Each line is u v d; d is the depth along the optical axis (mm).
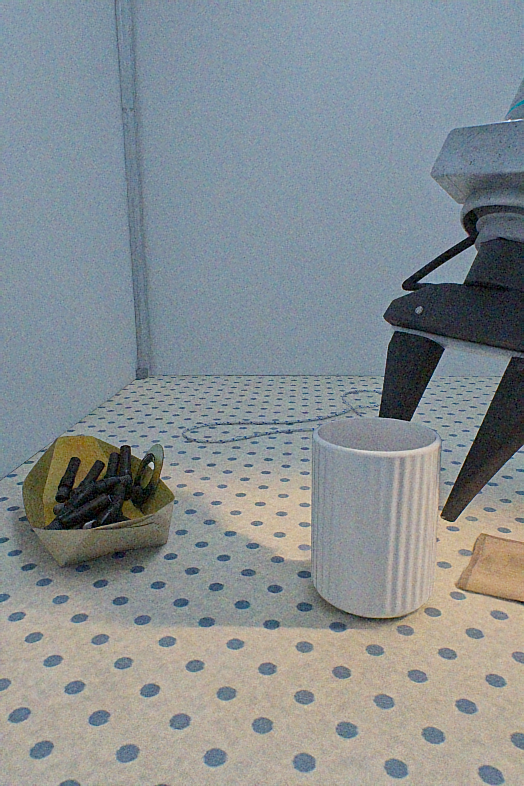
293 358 1114
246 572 437
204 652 351
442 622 377
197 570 440
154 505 522
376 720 300
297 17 987
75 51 818
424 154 1018
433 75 990
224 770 273
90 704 313
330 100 1010
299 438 746
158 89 1027
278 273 1081
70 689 324
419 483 354
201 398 956
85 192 853
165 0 996
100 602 402
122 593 412
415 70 991
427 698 314
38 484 556
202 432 775
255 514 532
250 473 630
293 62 1002
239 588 416
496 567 427
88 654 351
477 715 303
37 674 336
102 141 923
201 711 307
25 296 672
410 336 443
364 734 292
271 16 989
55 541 431
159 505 513
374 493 351
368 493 351
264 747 285
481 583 411
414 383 434
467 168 388
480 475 374
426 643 357
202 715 304
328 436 408
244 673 333
